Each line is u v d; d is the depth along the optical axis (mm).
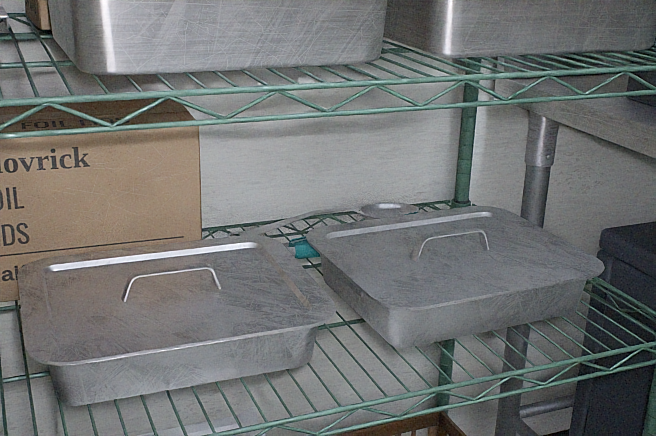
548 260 1087
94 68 726
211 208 1341
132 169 1066
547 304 1048
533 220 1476
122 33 717
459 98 1450
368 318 1026
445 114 1450
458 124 1467
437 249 1112
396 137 1428
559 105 1298
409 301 948
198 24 741
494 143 1510
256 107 1312
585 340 1583
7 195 1022
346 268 1030
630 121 1159
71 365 807
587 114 1240
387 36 961
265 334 874
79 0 704
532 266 1067
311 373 1526
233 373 903
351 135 1393
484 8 860
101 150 1044
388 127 1415
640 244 1439
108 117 1085
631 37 943
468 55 876
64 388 839
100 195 1063
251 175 1348
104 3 703
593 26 918
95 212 1068
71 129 664
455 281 1017
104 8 704
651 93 880
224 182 1334
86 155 1039
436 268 1052
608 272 1507
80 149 1034
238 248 1094
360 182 1430
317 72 1332
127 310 920
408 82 764
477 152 1503
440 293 970
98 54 720
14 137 649
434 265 1061
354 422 1605
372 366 1575
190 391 1441
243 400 1489
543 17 890
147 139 1059
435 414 1516
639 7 931
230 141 1315
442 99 1437
